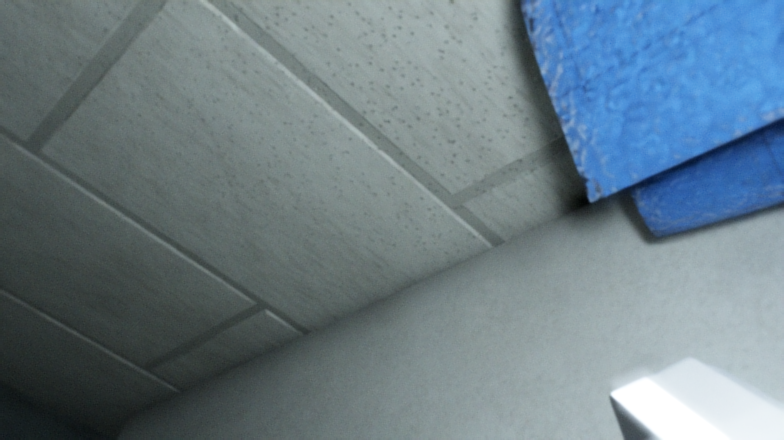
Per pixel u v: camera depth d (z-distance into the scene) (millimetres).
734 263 352
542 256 465
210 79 455
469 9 383
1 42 467
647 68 216
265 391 642
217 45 434
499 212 492
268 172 508
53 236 622
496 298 475
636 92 219
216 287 631
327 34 412
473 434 416
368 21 401
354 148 474
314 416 556
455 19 389
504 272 485
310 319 639
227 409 678
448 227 513
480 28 390
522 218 492
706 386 53
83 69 472
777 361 306
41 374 841
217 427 671
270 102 459
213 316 668
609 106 225
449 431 432
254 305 643
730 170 283
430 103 434
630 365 362
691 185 293
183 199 549
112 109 492
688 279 367
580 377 381
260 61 436
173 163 521
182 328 696
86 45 454
